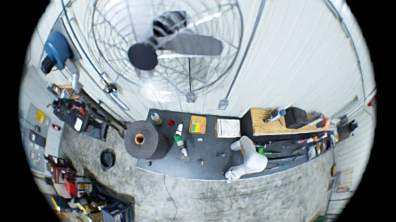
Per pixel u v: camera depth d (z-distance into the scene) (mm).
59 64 288
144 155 645
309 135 1087
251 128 958
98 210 501
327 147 863
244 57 503
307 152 947
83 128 1219
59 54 225
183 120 1210
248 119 1054
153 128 751
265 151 1031
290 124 824
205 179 897
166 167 942
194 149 1053
